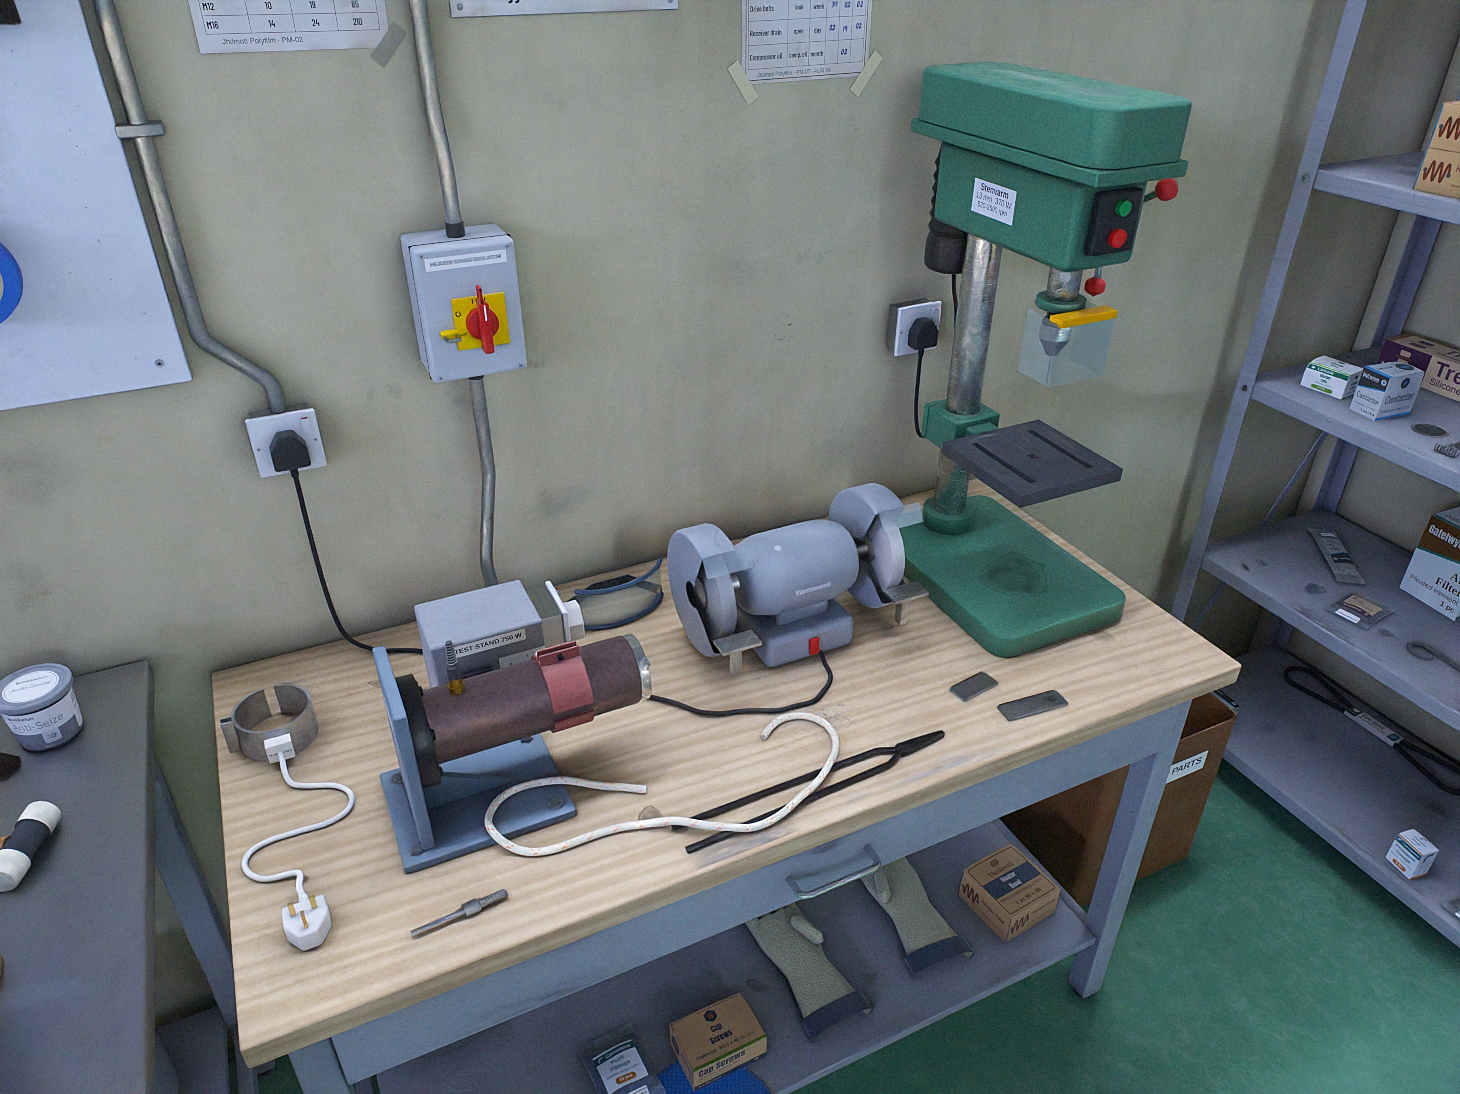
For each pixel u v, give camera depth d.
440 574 1.613
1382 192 1.799
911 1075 1.864
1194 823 2.219
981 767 1.355
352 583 1.553
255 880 1.184
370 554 1.543
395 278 1.364
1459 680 1.973
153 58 1.136
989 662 1.535
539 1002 1.225
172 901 1.584
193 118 1.179
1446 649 2.055
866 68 1.515
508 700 1.206
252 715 1.401
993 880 1.917
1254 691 2.595
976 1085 1.849
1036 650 1.560
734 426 1.725
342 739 1.388
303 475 1.439
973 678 1.496
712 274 1.569
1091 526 2.288
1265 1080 1.859
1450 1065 1.885
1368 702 2.565
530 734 1.236
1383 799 2.283
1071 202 1.285
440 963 1.096
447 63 1.267
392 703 1.122
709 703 1.454
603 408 1.598
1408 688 1.969
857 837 1.353
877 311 1.741
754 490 1.811
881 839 1.380
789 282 1.636
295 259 1.299
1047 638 1.559
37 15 1.059
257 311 1.309
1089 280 1.488
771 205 1.557
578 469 1.631
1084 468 1.522
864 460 1.892
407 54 1.243
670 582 1.542
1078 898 2.157
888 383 1.828
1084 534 2.290
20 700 1.259
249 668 1.515
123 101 1.127
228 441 1.371
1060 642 1.577
